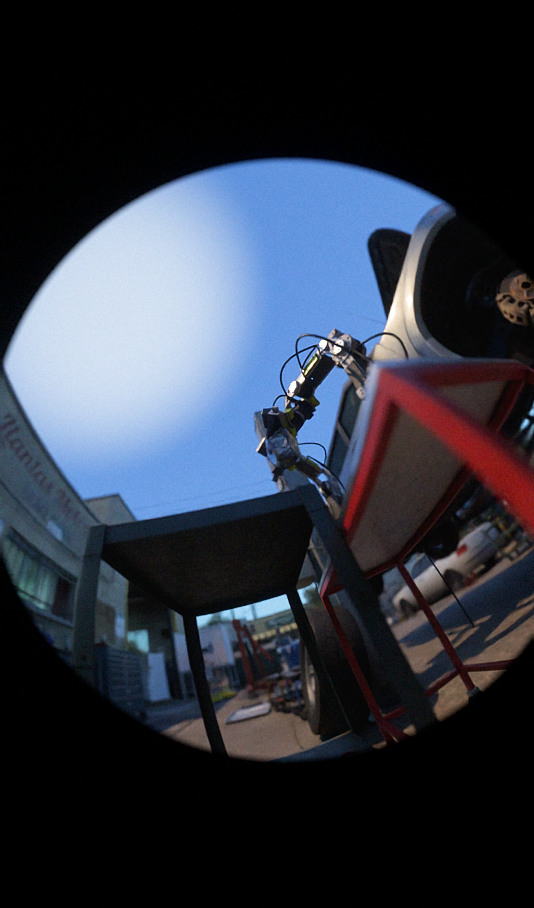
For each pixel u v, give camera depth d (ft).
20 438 5.702
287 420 2.284
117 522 13.404
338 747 1.319
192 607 2.653
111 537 1.173
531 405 5.149
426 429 1.036
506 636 2.524
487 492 26.177
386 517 1.622
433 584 16.498
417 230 3.007
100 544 1.108
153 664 11.582
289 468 3.283
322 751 1.325
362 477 1.020
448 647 1.933
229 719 4.938
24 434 5.946
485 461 0.418
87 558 1.023
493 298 2.824
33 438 6.505
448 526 9.465
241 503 1.479
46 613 4.914
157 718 5.878
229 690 10.377
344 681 2.388
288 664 13.249
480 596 7.258
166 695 10.358
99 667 4.923
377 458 0.909
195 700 11.128
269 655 10.625
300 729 3.062
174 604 2.333
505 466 0.369
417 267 3.314
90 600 0.855
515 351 3.627
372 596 1.045
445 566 15.226
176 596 2.240
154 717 6.079
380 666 3.188
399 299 4.197
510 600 4.071
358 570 1.158
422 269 3.259
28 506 5.743
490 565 14.734
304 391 2.530
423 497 1.657
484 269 3.118
